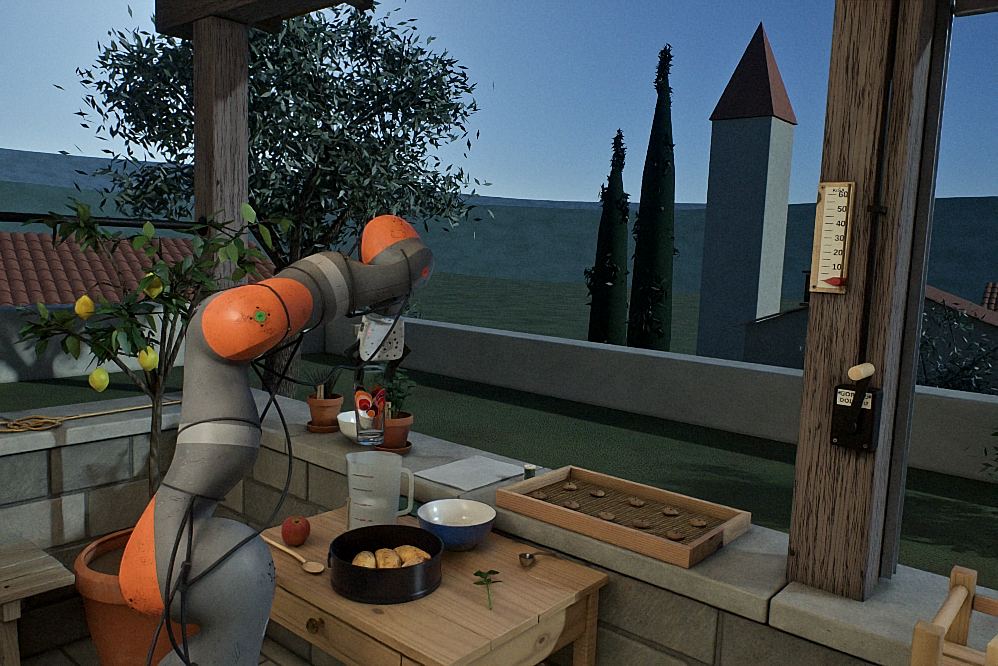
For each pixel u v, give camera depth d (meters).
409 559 1.714
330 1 3.438
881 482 1.543
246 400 1.319
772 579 1.625
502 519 1.991
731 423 6.497
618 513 1.952
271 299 1.315
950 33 1.501
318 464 2.506
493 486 2.179
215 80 3.020
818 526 1.580
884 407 1.498
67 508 2.671
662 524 1.885
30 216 2.629
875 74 1.458
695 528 1.866
